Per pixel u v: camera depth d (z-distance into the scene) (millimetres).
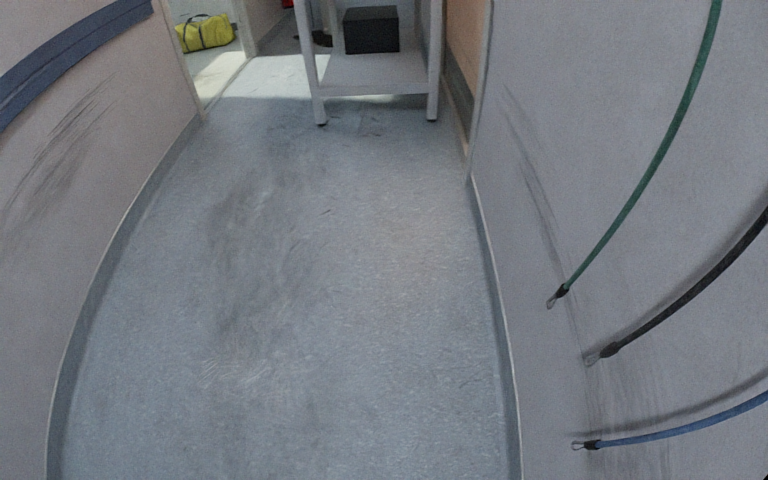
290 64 2334
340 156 1449
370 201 1231
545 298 518
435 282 948
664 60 220
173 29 1390
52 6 589
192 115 1664
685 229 198
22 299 457
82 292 756
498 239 839
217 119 1803
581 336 369
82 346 667
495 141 864
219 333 826
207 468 476
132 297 894
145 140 1250
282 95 1949
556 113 495
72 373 560
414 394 684
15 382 275
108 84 978
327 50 2492
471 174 1154
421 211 1176
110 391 588
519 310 643
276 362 765
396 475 505
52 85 671
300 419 634
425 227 1118
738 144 130
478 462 506
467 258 1004
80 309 719
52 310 581
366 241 1090
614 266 319
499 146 830
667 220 228
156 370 695
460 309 868
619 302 295
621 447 182
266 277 991
